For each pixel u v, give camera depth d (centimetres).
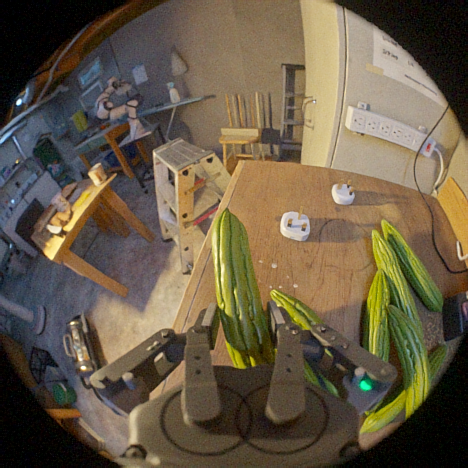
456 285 11.8
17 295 131.3
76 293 125.2
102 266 140.9
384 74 14.0
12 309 65.6
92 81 135.0
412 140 20.0
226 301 12.0
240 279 12.5
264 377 5.4
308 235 25.3
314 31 23.1
